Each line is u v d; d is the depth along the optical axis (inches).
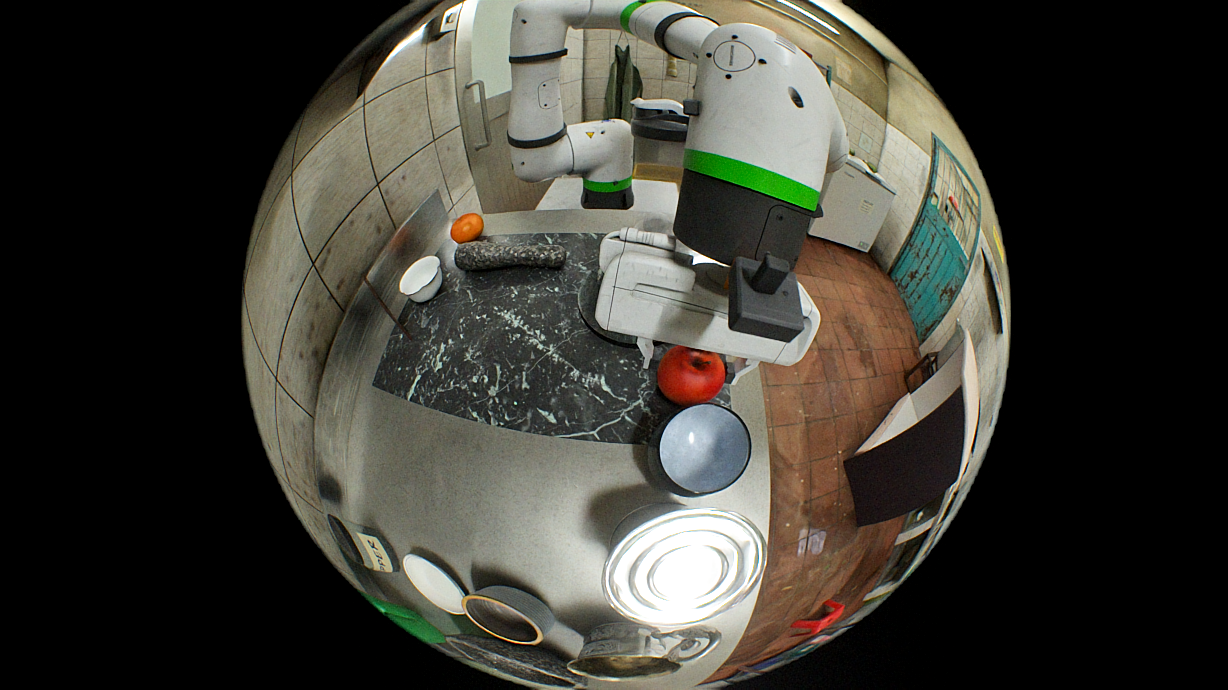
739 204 5.44
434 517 7.09
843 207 60.29
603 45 46.53
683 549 4.41
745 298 4.46
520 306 14.21
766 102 3.74
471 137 21.03
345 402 8.56
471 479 8.73
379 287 12.66
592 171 24.21
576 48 42.12
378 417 9.48
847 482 30.60
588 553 7.31
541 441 10.14
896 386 41.32
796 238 5.74
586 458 9.83
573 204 29.13
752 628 12.15
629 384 11.78
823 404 41.44
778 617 12.34
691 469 9.21
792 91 3.33
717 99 4.41
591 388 11.63
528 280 15.35
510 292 14.80
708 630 2.54
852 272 65.69
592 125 20.70
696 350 10.44
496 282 15.27
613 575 3.97
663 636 3.22
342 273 9.21
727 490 8.91
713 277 8.22
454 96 14.78
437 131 15.15
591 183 25.54
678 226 7.18
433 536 6.37
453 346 12.56
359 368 10.54
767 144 4.34
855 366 45.95
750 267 4.84
